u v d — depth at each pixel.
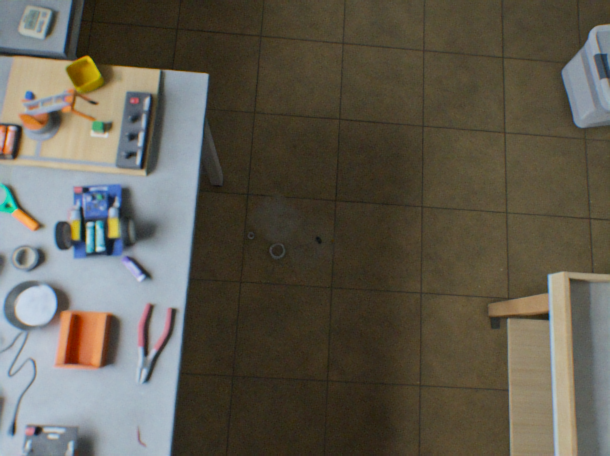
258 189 2.014
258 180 2.021
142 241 1.185
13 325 1.106
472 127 2.128
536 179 2.101
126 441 1.098
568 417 1.334
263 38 2.144
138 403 1.115
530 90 2.180
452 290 1.986
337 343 1.917
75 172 1.206
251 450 1.823
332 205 2.021
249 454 1.820
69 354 1.121
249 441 1.828
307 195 2.022
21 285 1.128
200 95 1.265
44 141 1.204
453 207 2.053
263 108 2.082
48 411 1.100
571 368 1.354
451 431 1.882
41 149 1.200
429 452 1.862
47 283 1.152
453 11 2.230
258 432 1.836
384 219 2.024
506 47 2.213
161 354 1.138
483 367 1.936
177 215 1.202
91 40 2.090
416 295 1.973
